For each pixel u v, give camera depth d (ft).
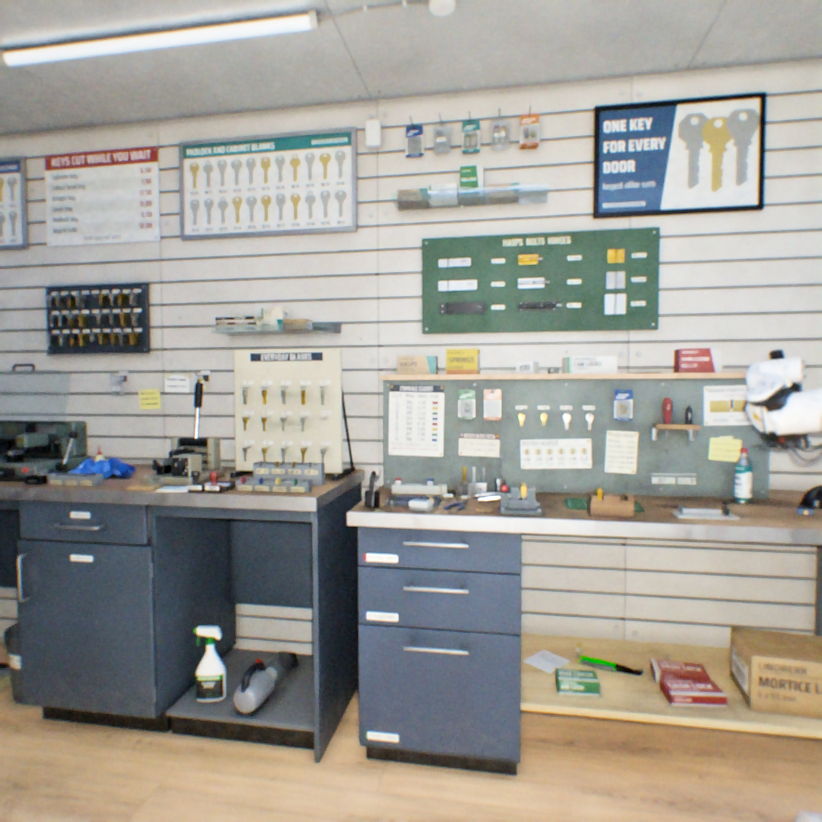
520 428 6.607
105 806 5.321
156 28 5.886
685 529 5.057
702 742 6.255
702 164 6.699
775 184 6.596
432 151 7.273
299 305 7.674
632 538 7.044
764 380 4.621
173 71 6.688
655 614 7.034
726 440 6.217
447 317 7.271
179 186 7.907
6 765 5.902
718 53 6.354
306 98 7.324
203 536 7.136
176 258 7.966
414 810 5.263
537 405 6.562
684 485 6.318
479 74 6.772
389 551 5.656
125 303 8.004
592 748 6.158
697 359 6.319
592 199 6.957
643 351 6.928
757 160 6.595
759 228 6.645
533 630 7.307
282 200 7.625
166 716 6.443
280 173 7.614
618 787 5.557
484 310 7.166
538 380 6.548
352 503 7.142
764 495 6.178
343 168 7.460
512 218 7.167
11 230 8.377
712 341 6.819
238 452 7.089
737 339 6.769
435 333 7.308
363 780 5.667
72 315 8.091
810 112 6.501
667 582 6.993
